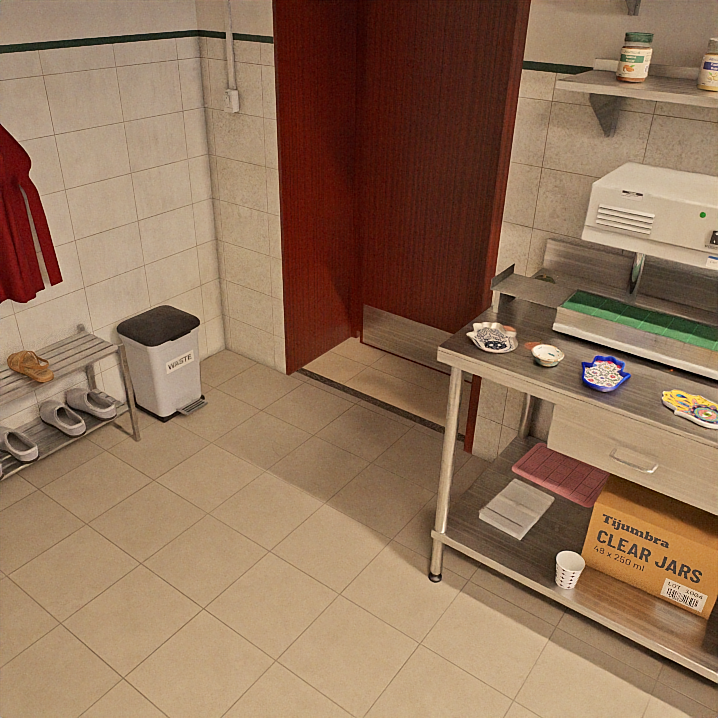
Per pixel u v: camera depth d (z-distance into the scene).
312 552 2.331
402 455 2.800
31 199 2.374
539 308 2.000
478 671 1.947
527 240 2.283
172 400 2.943
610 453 1.590
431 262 3.128
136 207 2.820
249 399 3.138
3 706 1.827
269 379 3.290
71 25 2.361
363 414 3.049
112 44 2.506
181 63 2.775
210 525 2.434
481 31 2.569
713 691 1.902
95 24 2.429
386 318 3.426
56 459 2.737
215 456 2.773
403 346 3.432
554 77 2.021
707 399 1.592
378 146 3.049
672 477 1.548
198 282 3.240
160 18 2.633
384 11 2.772
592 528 1.942
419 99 2.836
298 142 2.849
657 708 1.856
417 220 3.082
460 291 3.096
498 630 2.069
